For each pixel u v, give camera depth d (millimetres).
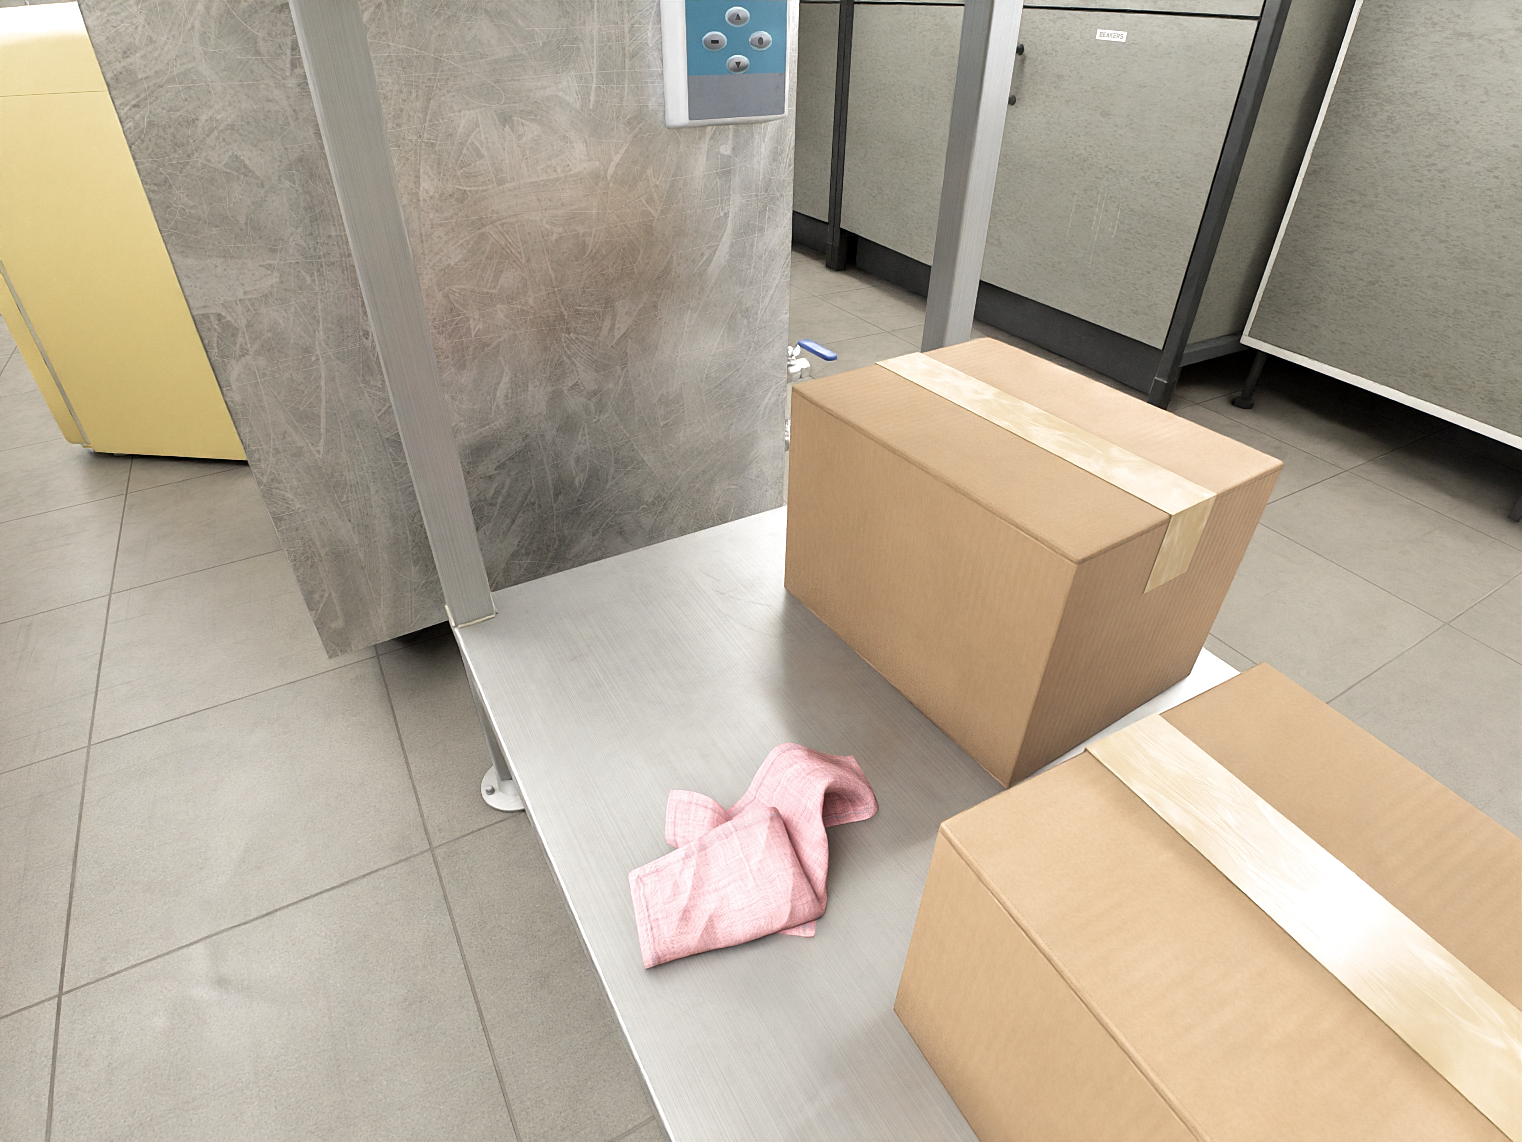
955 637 550
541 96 690
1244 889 305
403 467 799
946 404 597
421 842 795
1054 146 1636
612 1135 588
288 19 570
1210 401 1687
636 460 946
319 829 805
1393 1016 264
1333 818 333
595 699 626
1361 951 284
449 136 669
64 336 1298
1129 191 1521
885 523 577
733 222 852
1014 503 482
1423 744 905
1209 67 1318
